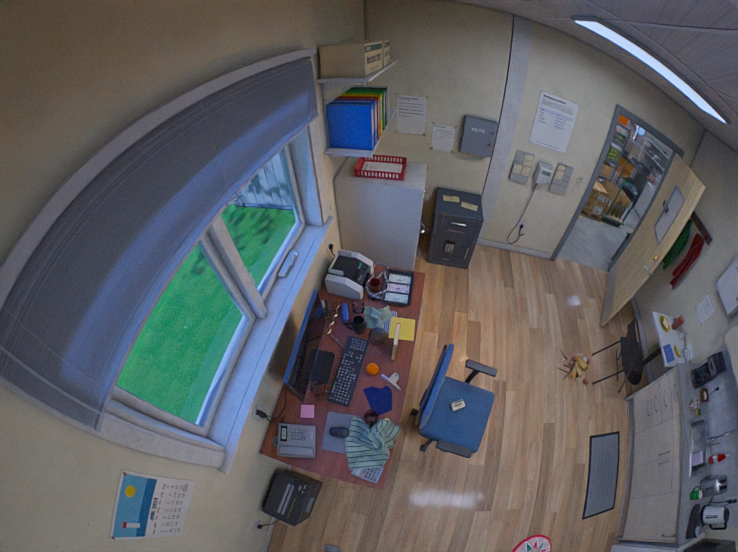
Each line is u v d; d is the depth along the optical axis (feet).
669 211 4.636
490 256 10.319
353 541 4.717
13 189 0.429
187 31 1.261
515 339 8.085
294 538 4.703
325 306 5.807
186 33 1.267
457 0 4.037
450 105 6.793
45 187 0.691
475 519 4.859
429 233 10.968
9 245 0.480
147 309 1.727
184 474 2.238
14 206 0.468
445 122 7.283
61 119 0.617
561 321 8.345
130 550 0.923
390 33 5.370
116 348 1.399
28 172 0.511
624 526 2.892
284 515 4.112
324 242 6.302
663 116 3.517
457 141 7.678
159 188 1.648
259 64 2.168
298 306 5.425
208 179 2.180
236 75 1.930
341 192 6.240
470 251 9.230
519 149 7.180
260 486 4.307
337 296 6.393
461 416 5.404
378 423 4.390
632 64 2.666
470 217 8.155
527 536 4.163
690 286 4.566
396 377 5.037
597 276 9.536
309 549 4.514
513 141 7.046
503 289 9.322
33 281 0.658
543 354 7.658
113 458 1.272
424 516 5.097
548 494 4.874
